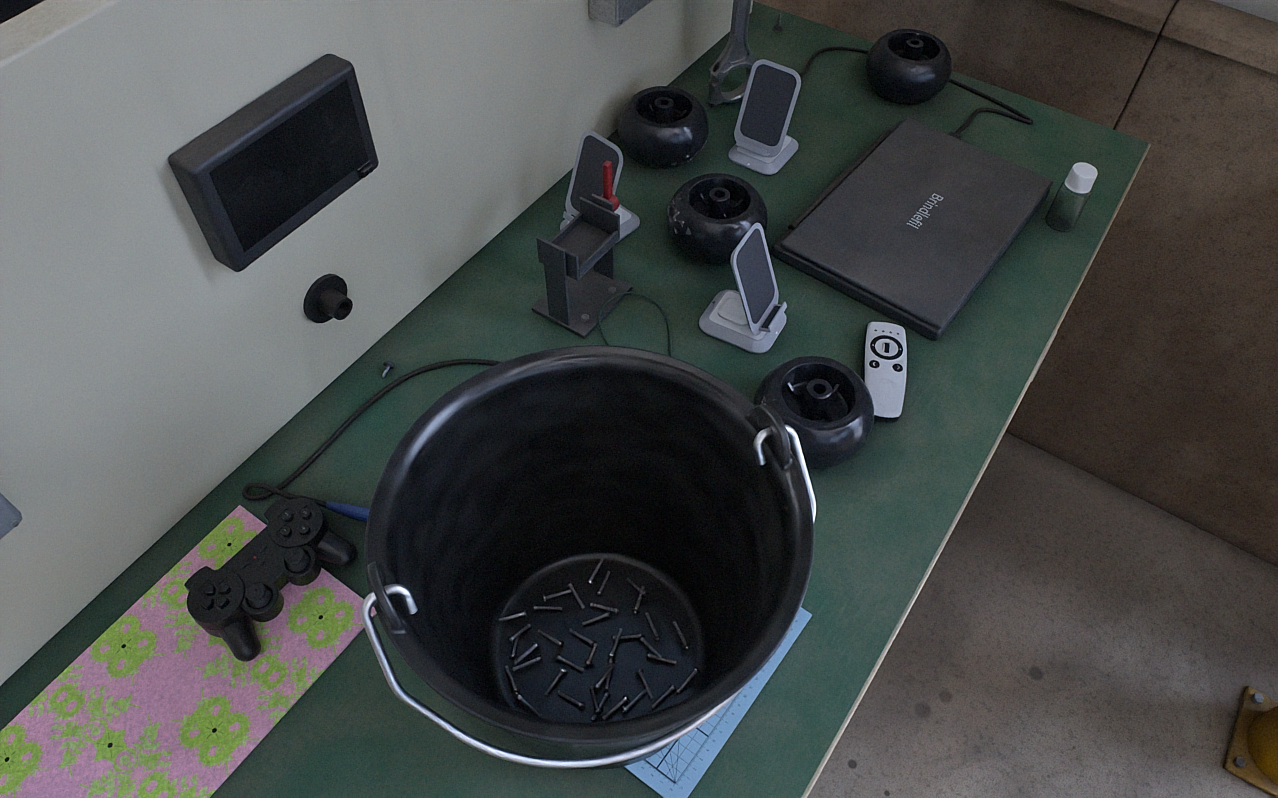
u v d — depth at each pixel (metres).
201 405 0.879
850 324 1.087
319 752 0.786
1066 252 1.160
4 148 0.604
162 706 0.806
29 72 0.594
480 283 1.134
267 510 0.883
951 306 1.062
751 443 0.679
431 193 1.029
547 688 0.810
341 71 0.787
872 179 1.203
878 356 1.028
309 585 0.880
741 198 1.142
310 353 0.982
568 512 0.844
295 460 0.974
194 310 0.817
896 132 1.266
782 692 0.816
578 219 1.061
